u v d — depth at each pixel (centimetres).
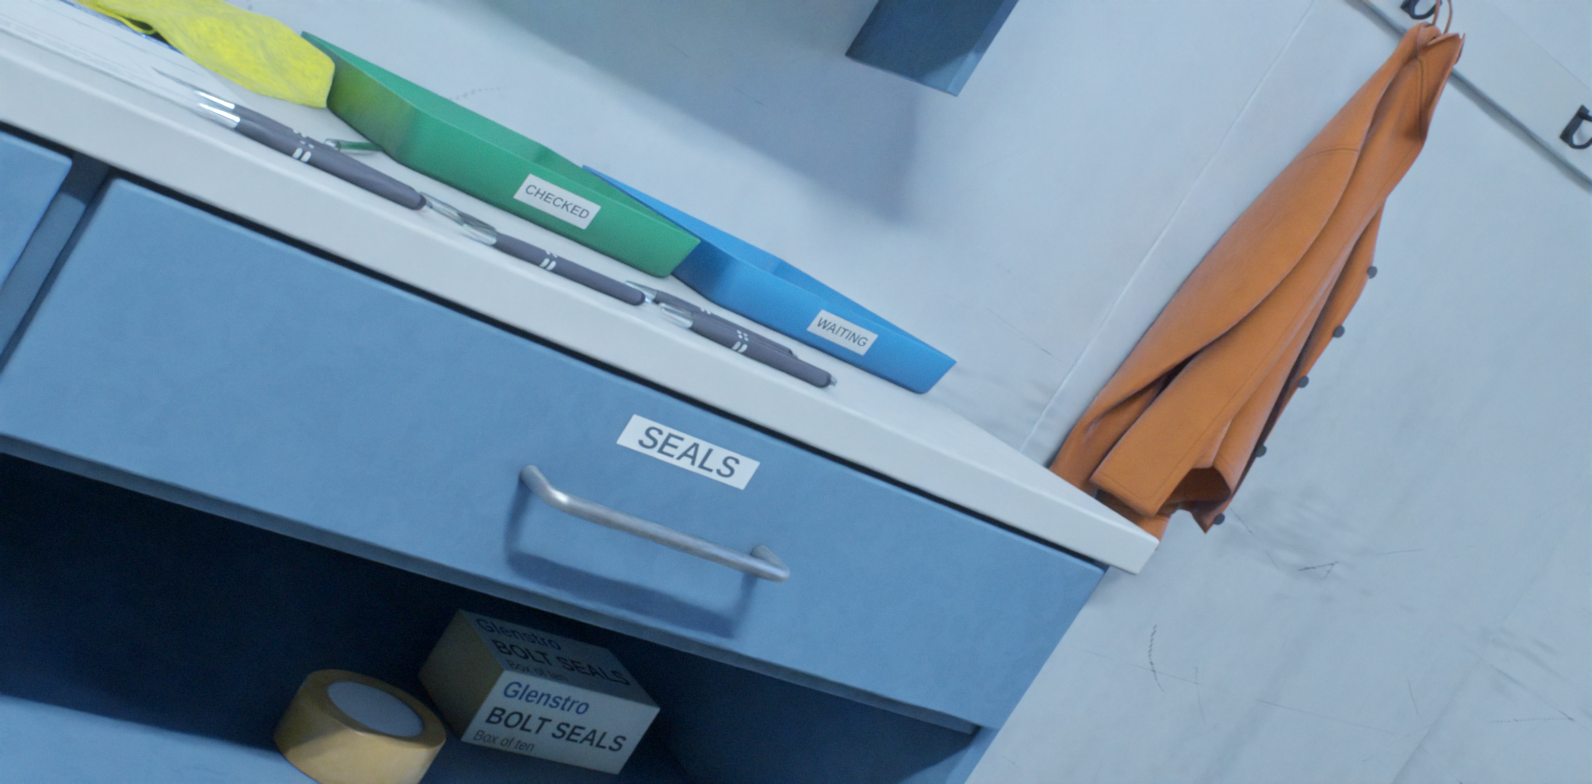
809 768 141.9
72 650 117.8
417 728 122.2
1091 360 210.9
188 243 86.3
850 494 112.3
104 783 103.2
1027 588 123.3
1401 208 225.6
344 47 154.5
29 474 145.0
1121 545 125.7
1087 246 203.5
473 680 137.2
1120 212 203.8
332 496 95.4
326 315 91.1
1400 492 248.8
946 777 130.1
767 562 106.4
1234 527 235.2
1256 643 247.2
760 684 151.1
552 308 96.8
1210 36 199.6
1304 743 262.0
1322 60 209.0
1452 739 272.7
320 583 154.0
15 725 104.6
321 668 135.8
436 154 119.2
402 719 122.4
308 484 94.4
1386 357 235.8
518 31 161.3
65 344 85.5
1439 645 268.1
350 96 129.8
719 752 151.5
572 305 97.3
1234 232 205.5
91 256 84.4
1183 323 202.1
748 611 112.3
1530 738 263.4
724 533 108.9
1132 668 236.9
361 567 163.6
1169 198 206.4
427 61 158.4
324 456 94.2
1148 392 208.2
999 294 200.2
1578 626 264.9
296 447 93.3
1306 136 212.7
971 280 197.5
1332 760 267.1
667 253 130.9
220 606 137.8
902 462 113.0
